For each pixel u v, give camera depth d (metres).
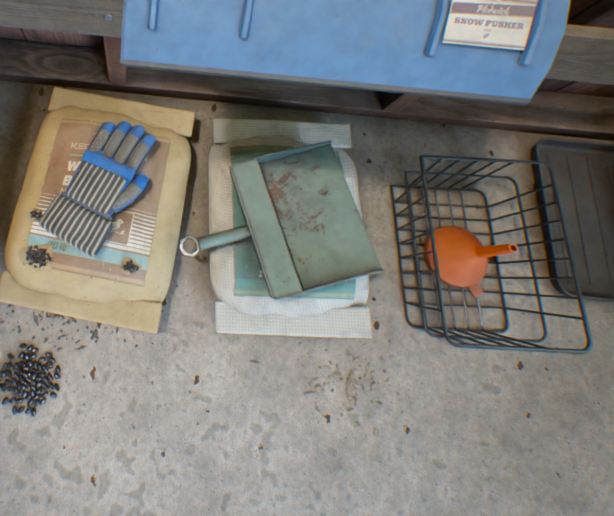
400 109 0.972
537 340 0.814
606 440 0.836
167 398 0.851
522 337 0.888
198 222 0.950
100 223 0.809
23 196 0.883
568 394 0.859
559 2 0.463
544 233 0.939
